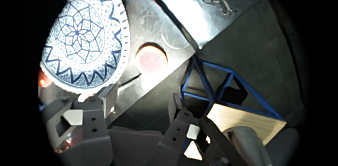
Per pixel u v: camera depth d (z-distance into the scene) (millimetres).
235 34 1056
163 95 1401
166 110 1513
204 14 254
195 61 970
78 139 492
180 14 256
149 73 314
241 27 1023
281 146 1108
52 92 367
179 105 116
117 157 54
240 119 508
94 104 83
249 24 1005
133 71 325
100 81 299
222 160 67
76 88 292
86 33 259
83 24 248
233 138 512
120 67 258
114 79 272
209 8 248
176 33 276
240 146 466
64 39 263
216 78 1280
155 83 342
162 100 1437
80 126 440
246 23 1003
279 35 1032
